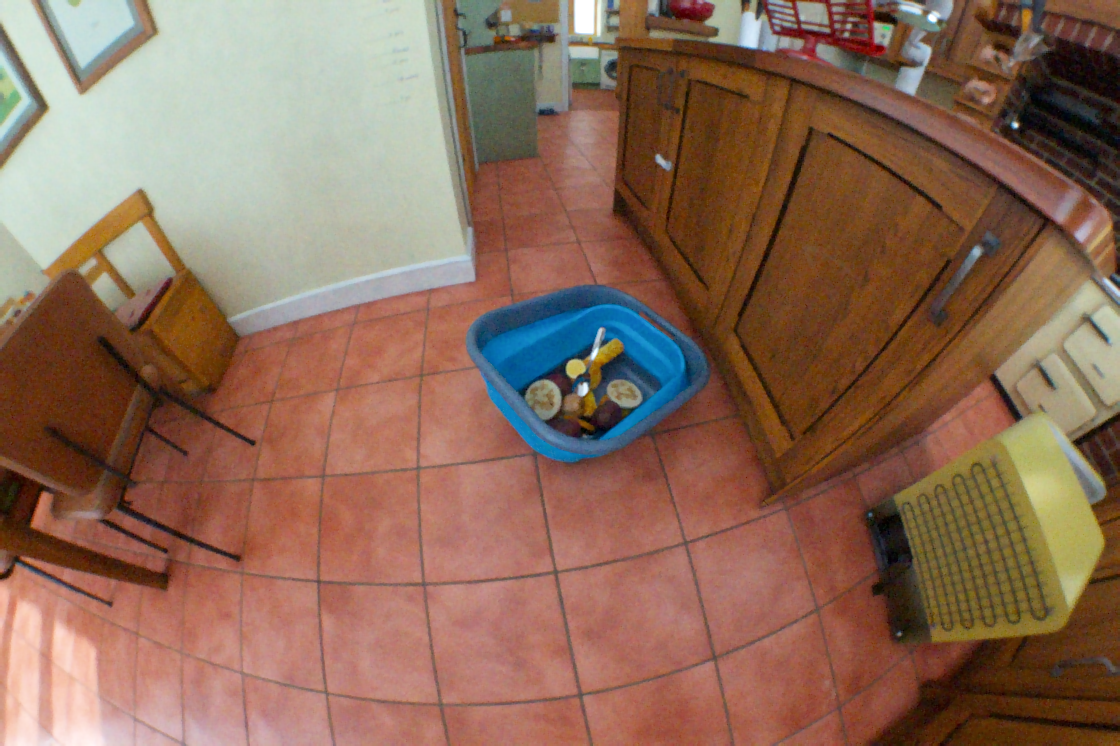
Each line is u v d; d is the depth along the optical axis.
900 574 0.593
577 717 0.517
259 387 1.048
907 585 0.567
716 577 0.701
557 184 1.882
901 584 0.575
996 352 0.364
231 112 0.536
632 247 1.459
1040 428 0.308
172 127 0.461
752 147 0.584
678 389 0.840
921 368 0.321
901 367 0.359
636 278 1.327
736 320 0.830
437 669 0.579
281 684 0.482
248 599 0.606
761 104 0.489
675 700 0.527
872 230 0.367
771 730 0.435
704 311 0.990
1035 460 0.271
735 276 0.792
